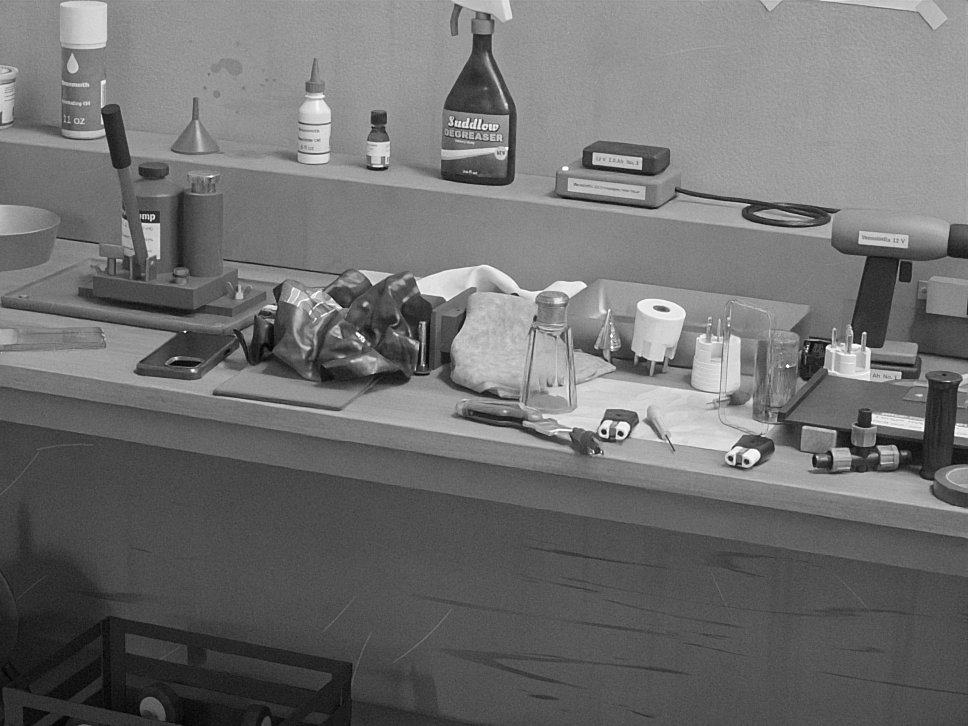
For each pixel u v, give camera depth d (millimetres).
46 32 3817
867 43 3358
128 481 3966
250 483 3884
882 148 3387
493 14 3435
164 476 3939
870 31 3353
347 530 3842
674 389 3067
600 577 3705
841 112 3396
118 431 3080
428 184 3484
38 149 3675
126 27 3764
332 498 3837
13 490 4053
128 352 3141
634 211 3366
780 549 3589
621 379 3103
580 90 3525
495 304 3104
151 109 3783
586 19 3495
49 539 4051
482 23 3440
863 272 3099
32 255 3525
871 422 2852
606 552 3691
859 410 2770
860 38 3360
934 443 2756
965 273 3214
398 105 3633
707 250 3335
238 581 3937
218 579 3950
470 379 3016
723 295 3319
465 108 3468
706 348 3052
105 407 3078
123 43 3772
